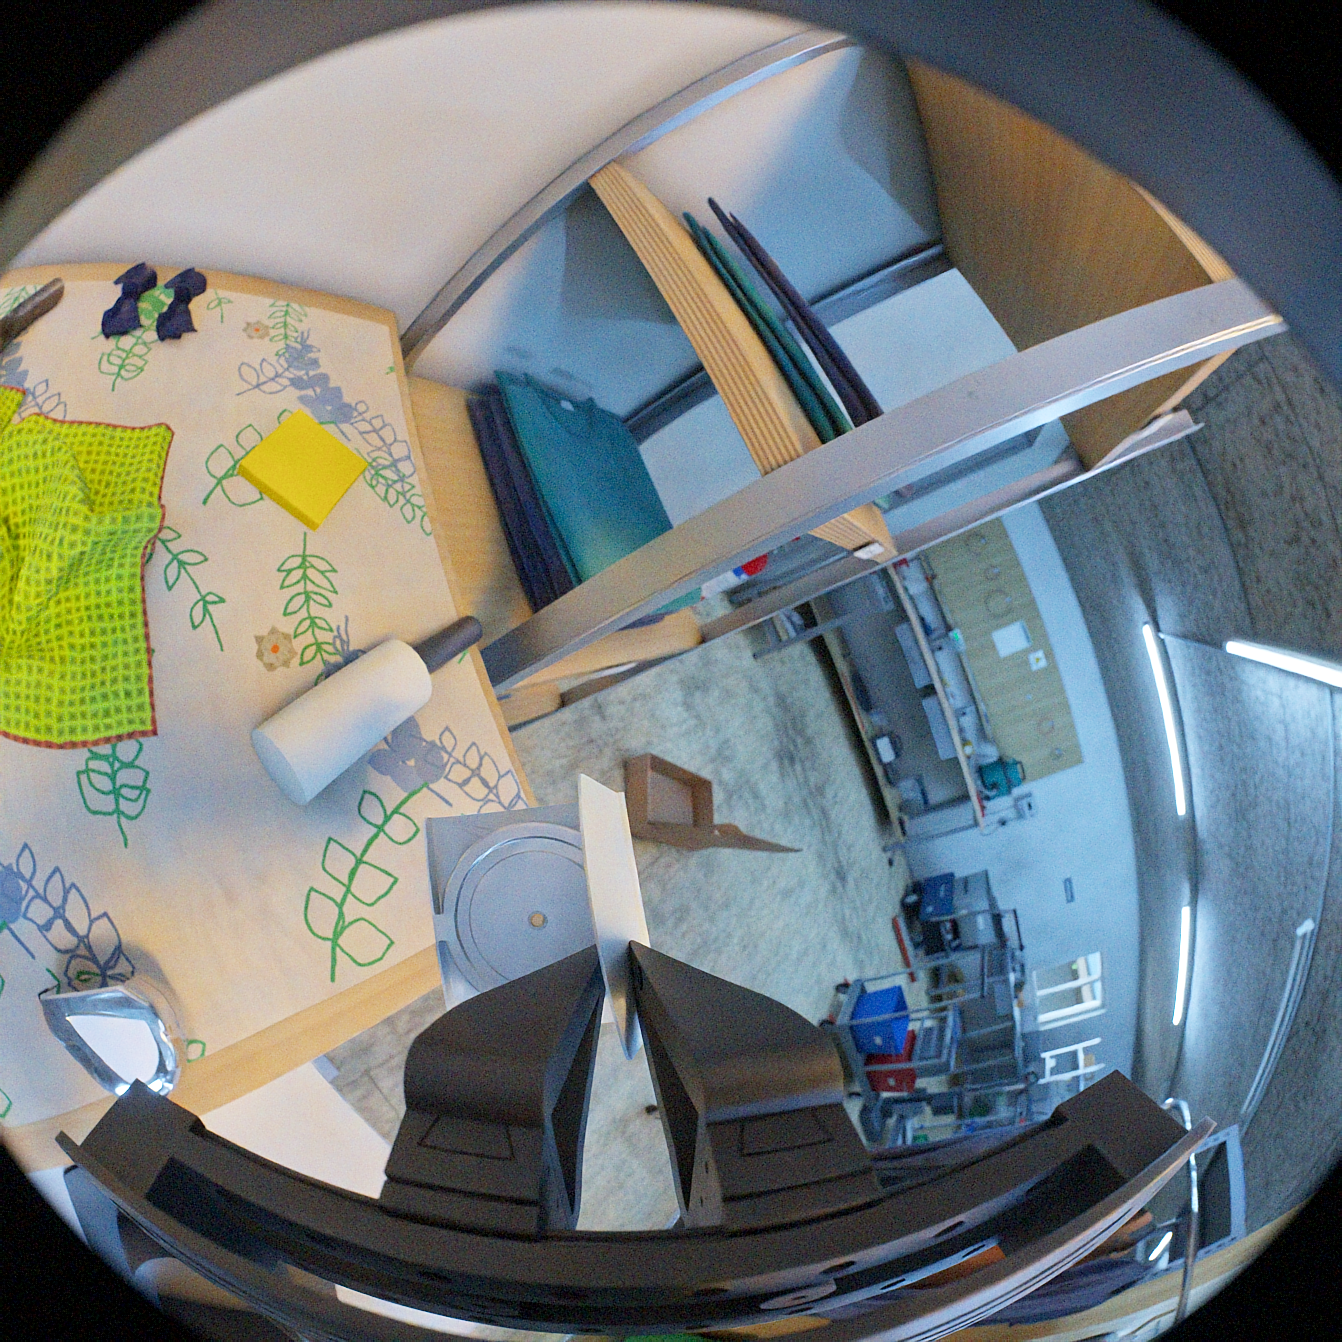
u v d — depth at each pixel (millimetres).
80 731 127
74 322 105
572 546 517
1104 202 164
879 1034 2086
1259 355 466
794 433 281
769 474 286
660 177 364
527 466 530
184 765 178
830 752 3714
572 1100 75
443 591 370
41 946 69
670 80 237
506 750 371
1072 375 190
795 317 367
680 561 323
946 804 4314
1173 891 2304
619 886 128
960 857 4334
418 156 240
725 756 2432
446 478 514
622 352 664
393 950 240
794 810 2852
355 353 349
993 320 1272
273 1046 156
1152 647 1997
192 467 211
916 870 4570
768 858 2420
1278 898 860
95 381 137
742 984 1879
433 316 416
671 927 1694
